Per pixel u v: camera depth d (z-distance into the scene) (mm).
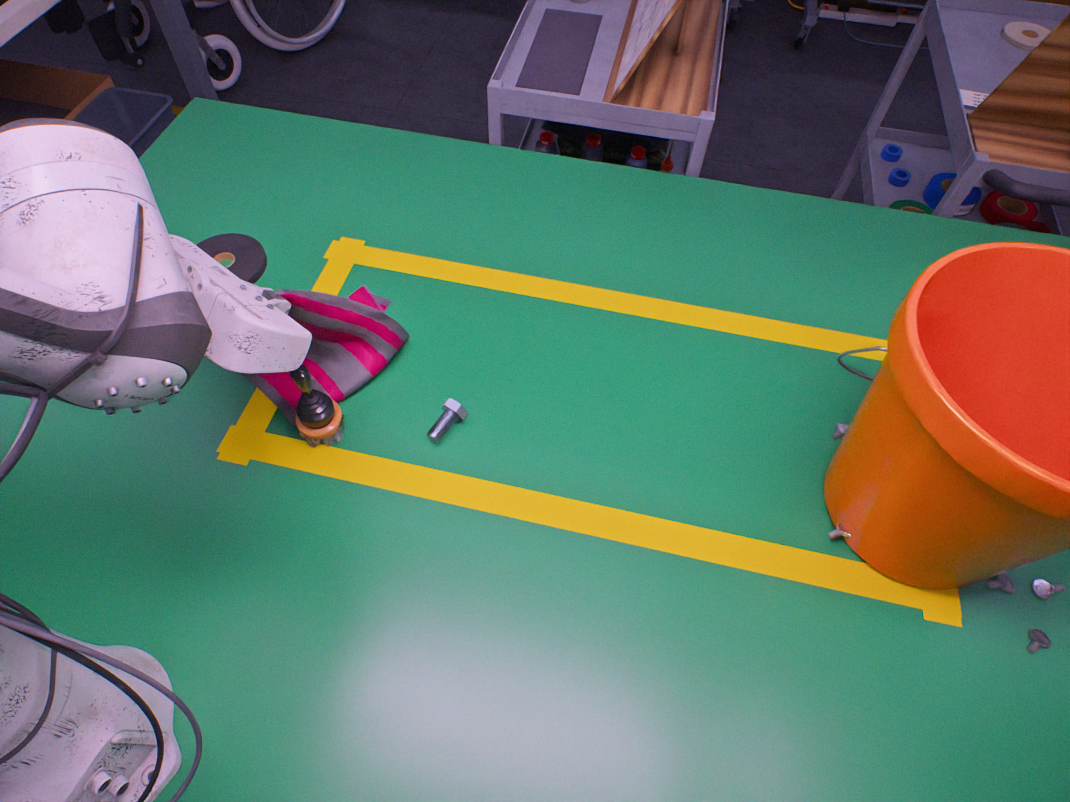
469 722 613
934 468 539
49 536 707
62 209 375
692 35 1327
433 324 883
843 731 615
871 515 648
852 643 660
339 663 640
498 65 1212
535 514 732
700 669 644
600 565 701
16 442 304
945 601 686
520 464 767
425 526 721
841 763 600
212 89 1832
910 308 542
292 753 596
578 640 657
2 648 420
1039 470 459
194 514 724
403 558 701
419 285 922
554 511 734
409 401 813
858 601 684
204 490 740
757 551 712
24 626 387
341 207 1010
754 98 2635
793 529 728
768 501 746
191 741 600
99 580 681
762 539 721
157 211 427
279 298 664
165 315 385
